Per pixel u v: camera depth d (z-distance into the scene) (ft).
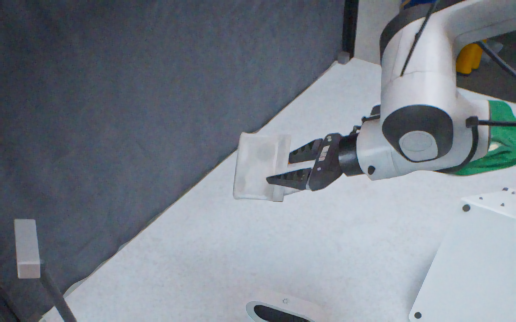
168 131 3.645
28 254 2.178
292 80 4.698
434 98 2.039
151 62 3.238
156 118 3.460
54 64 2.690
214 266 3.597
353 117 4.641
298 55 4.620
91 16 2.752
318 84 4.992
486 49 2.277
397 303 3.357
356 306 3.351
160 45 3.230
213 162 4.231
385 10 6.318
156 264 3.623
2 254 2.918
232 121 4.204
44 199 2.996
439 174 4.129
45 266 2.338
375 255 3.618
